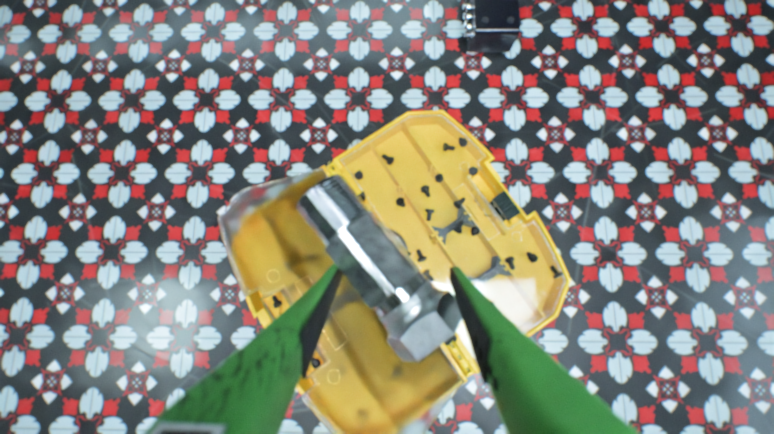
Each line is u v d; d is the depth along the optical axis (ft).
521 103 1.453
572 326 1.300
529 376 0.253
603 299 1.314
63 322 1.346
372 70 1.494
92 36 1.553
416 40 1.513
